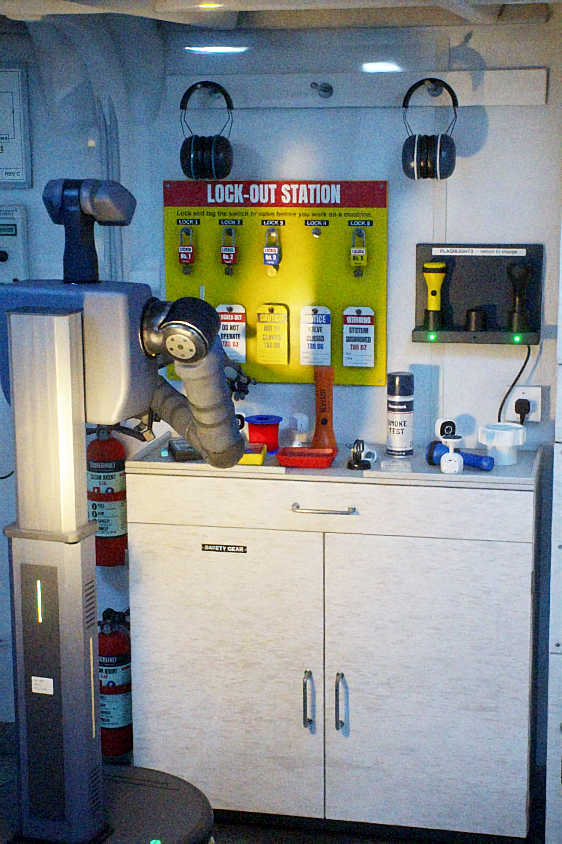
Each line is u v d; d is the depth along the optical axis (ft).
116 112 12.577
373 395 12.859
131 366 10.133
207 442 10.839
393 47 12.262
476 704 11.965
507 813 12.090
